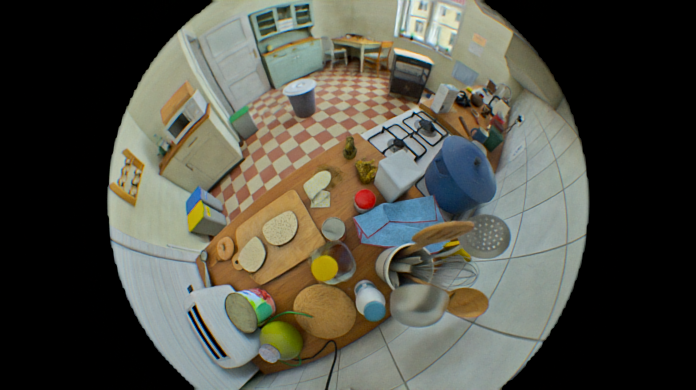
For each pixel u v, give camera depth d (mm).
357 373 172
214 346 136
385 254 336
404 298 143
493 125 498
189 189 1122
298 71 2209
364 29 1826
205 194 1139
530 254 105
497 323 80
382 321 347
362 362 207
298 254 404
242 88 1814
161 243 461
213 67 990
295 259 399
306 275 399
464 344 100
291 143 1701
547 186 111
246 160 1641
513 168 346
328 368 226
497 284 145
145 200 363
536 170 176
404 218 450
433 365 102
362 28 1823
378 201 477
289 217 429
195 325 151
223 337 166
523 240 143
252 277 373
